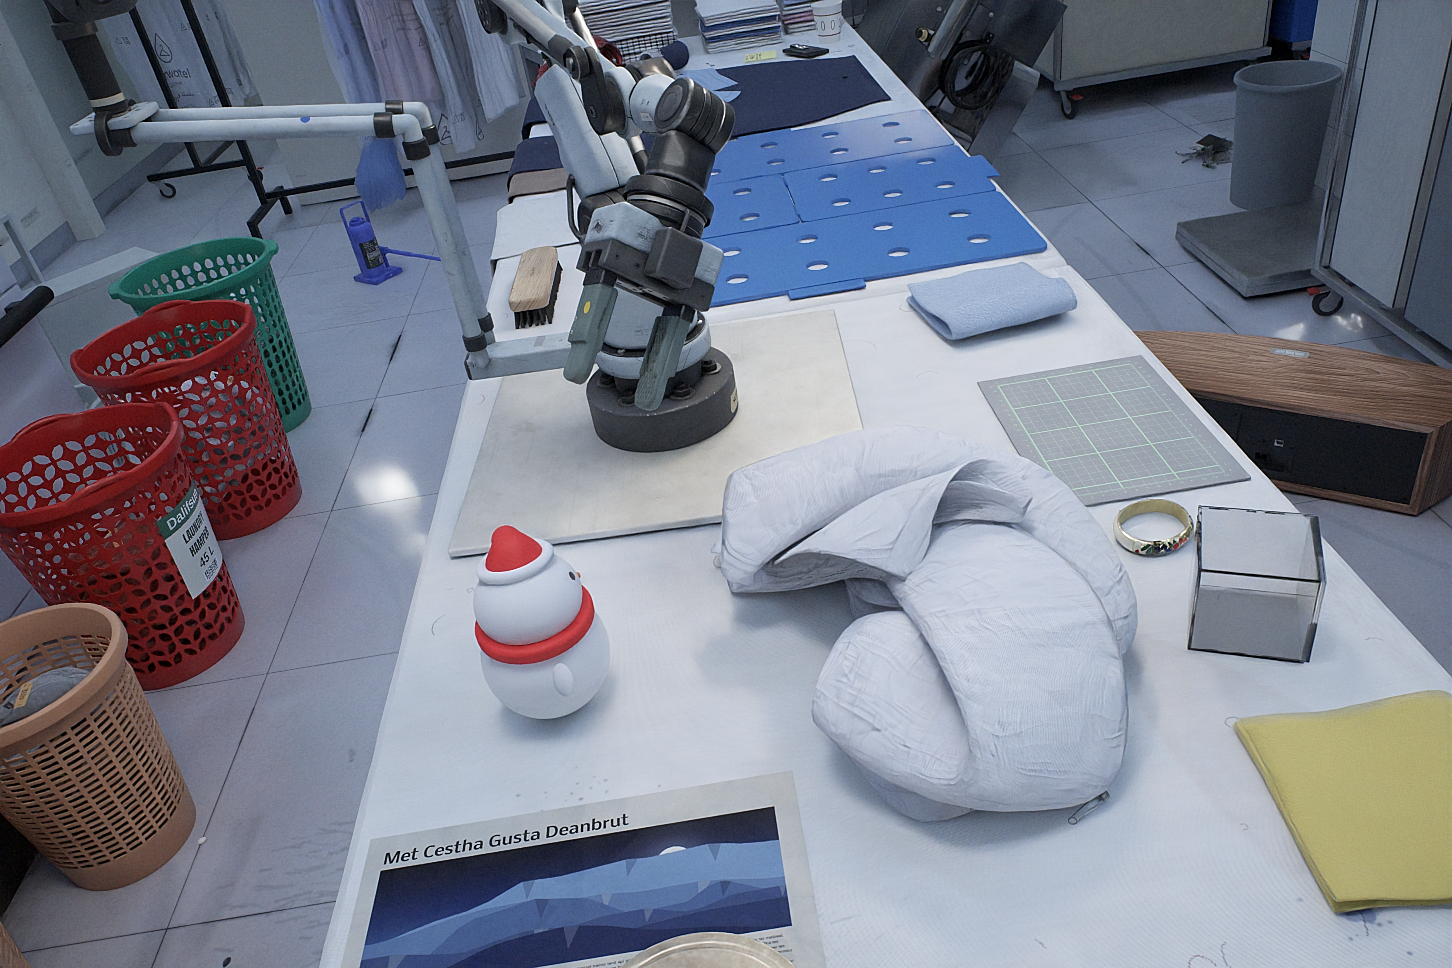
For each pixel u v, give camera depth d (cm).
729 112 82.6
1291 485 224.7
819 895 66.4
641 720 80.7
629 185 80.9
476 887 70.2
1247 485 93.8
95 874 179.6
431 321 366.8
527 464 111.6
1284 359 229.6
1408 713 69.6
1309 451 219.0
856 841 69.2
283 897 176.8
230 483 270.0
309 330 375.4
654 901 67.5
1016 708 65.9
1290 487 225.1
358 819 76.9
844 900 65.9
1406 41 236.7
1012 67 355.3
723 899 66.9
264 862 183.4
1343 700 73.0
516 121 485.1
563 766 78.1
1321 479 220.9
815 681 81.5
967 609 70.4
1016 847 67.2
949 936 62.9
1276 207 327.5
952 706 69.0
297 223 479.7
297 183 491.8
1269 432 223.0
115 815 177.2
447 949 66.7
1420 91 234.6
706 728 79.1
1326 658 76.3
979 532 75.8
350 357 351.5
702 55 261.4
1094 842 66.7
